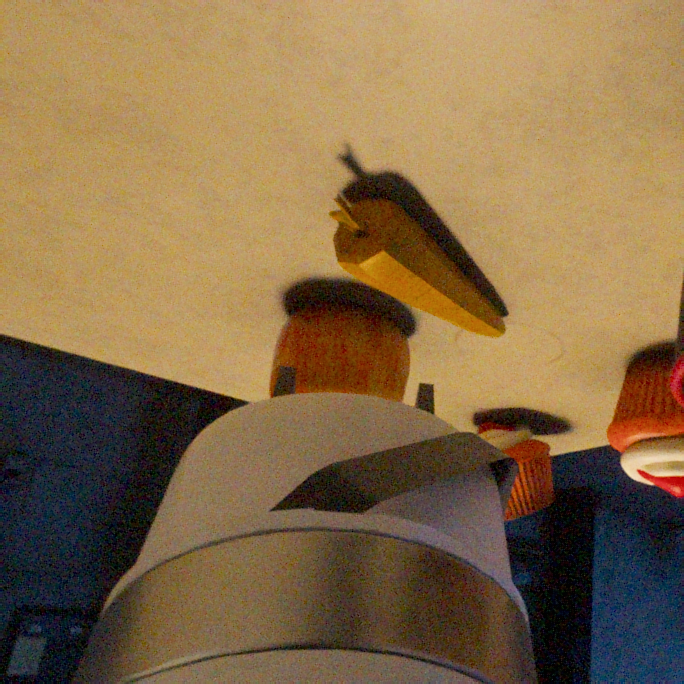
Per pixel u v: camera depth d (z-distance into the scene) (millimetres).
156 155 268
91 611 2682
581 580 4068
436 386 487
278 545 102
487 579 115
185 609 96
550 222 285
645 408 387
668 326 366
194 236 322
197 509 128
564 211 277
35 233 333
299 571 99
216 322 414
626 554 4756
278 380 176
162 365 495
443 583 106
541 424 551
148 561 109
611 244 296
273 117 241
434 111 231
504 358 427
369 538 106
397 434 146
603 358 414
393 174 264
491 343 407
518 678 107
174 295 384
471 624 104
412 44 206
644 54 202
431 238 297
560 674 4039
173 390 3026
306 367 348
